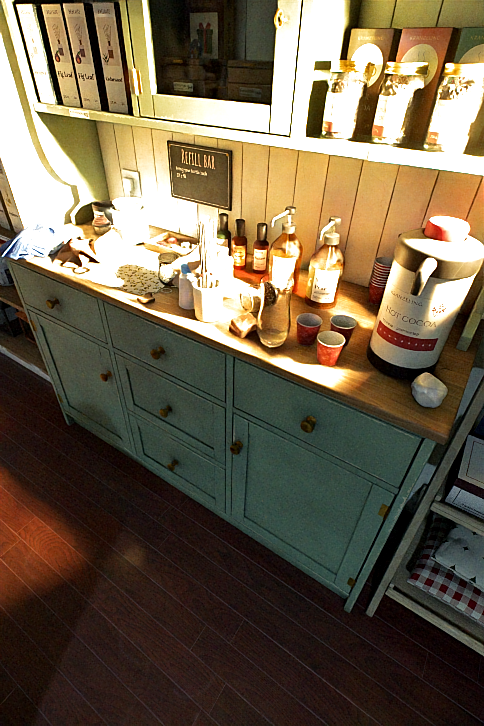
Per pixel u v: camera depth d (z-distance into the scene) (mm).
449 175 875
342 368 820
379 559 1365
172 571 1315
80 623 1192
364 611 1236
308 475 999
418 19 777
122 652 1137
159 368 1125
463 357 862
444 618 1094
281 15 692
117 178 1452
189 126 931
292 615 1222
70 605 1229
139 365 1181
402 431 751
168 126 964
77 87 1096
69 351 1421
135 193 1426
